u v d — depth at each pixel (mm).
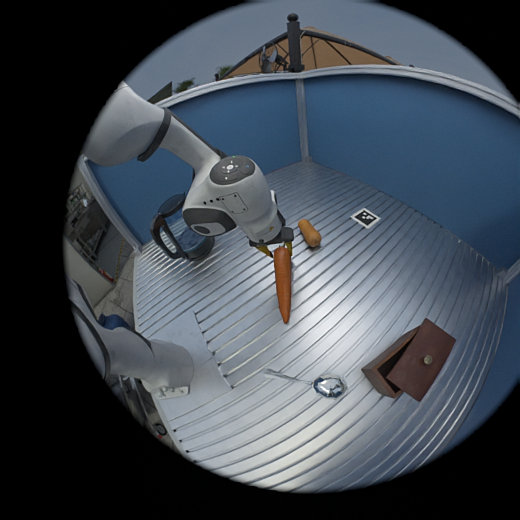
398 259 569
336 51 2127
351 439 213
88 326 77
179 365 281
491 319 343
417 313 419
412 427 204
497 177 342
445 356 241
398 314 437
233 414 255
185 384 269
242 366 350
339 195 831
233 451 174
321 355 372
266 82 650
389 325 419
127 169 434
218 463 132
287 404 294
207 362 338
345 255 595
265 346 390
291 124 932
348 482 114
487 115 253
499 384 153
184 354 326
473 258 522
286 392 308
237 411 262
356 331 408
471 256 530
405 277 505
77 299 84
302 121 926
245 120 736
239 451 178
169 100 391
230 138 748
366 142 741
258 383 321
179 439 153
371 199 797
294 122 935
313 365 364
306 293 493
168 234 458
